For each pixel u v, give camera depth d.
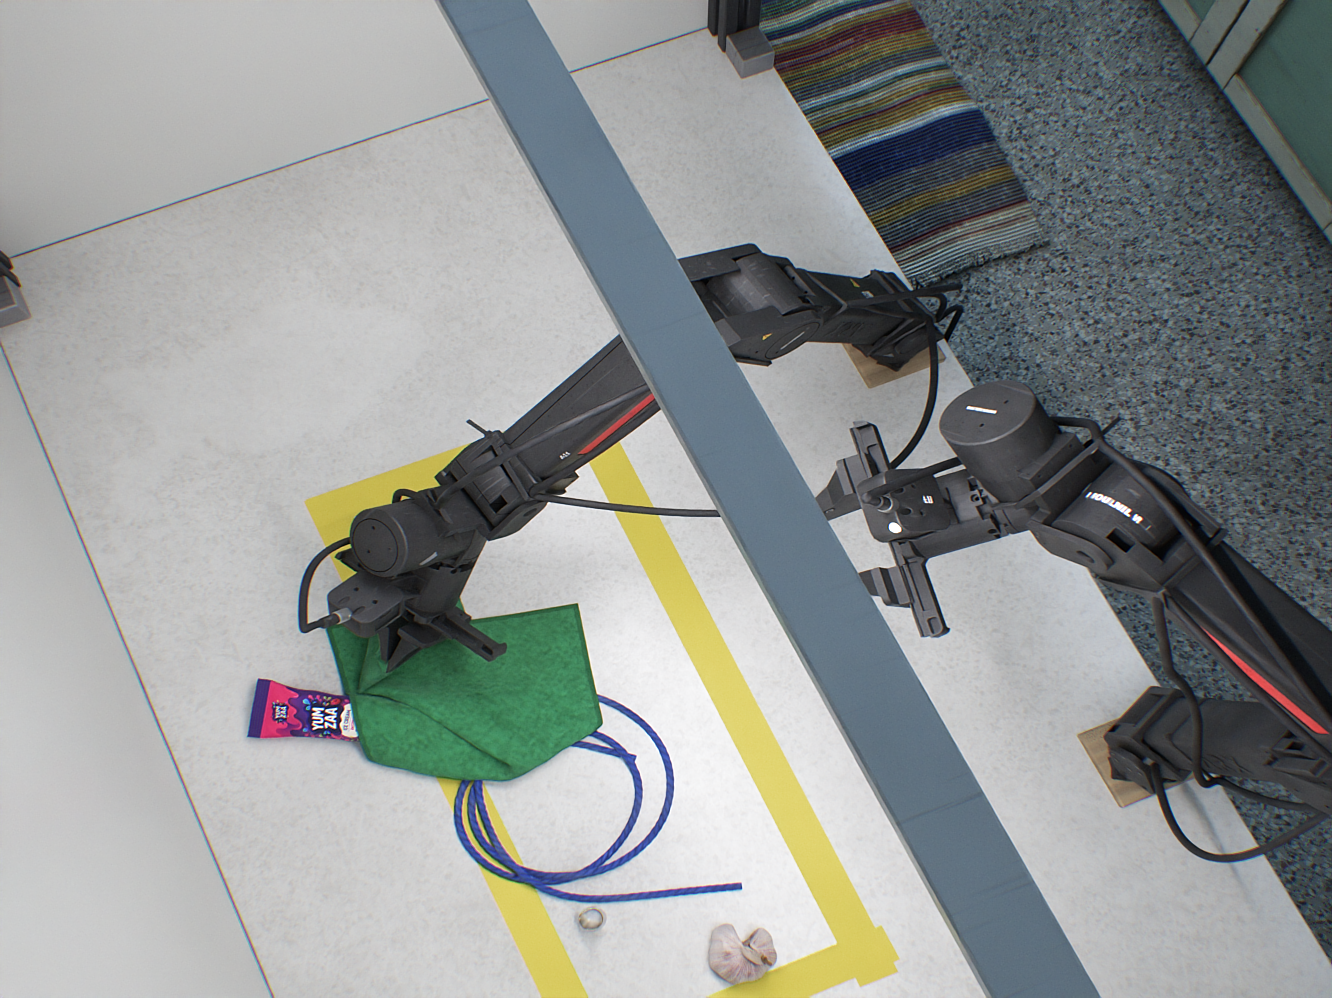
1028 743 1.390
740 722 1.395
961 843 0.587
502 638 1.417
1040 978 0.571
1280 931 1.339
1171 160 2.402
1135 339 2.307
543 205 1.557
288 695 1.373
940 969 1.329
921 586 1.032
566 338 1.512
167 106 1.398
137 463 1.472
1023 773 1.381
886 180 2.385
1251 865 1.356
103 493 1.462
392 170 1.570
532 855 1.359
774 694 1.403
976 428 0.947
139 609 1.427
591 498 1.461
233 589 1.433
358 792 1.376
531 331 1.514
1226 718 1.141
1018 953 0.574
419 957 1.332
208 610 1.427
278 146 1.531
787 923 1.341
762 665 1.412
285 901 1.346
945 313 1.494
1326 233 2.262
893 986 1.325
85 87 1.327
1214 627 0.929
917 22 2.470
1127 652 1.416
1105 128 2.419
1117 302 2.326
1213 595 0.927
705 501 1.460
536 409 1.171
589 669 1.408
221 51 1.351
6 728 1.033
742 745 1.389
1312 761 0.985
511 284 1.530
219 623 1.423
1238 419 2.268
